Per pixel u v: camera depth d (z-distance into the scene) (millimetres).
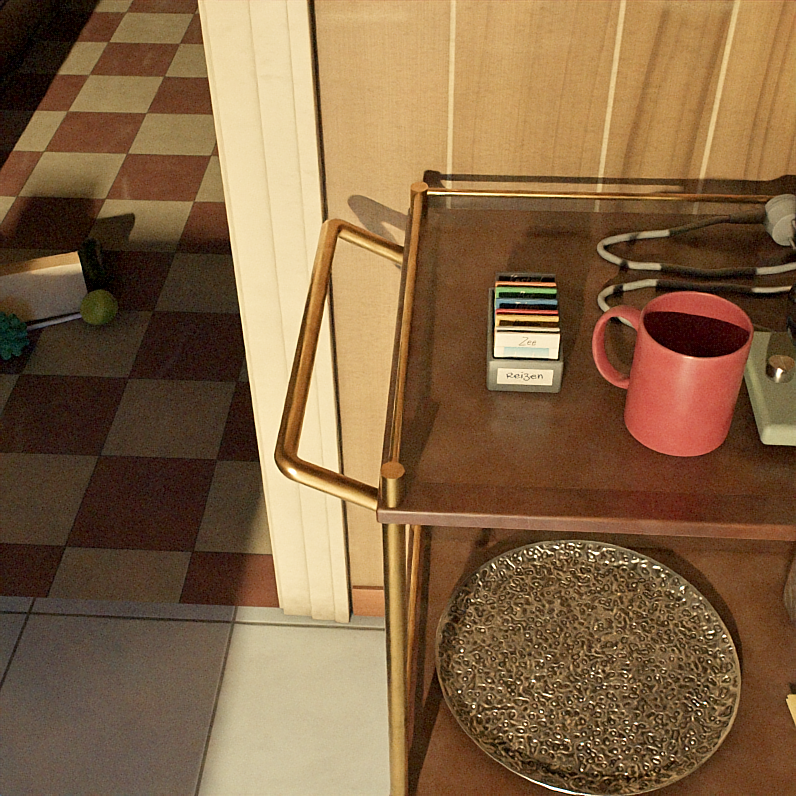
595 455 844
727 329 837
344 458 1413
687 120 1071
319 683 1536
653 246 1050
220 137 1115
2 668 1562
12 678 1549
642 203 1135
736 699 1207
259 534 1739
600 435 860
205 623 1614
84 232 2378
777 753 1175
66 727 1491
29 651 1582
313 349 932
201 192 2493
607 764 1164
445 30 1026
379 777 1431
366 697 1518
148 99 2826
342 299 1243
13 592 1661
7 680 1547
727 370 788
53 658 1573
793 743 1184
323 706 1509
